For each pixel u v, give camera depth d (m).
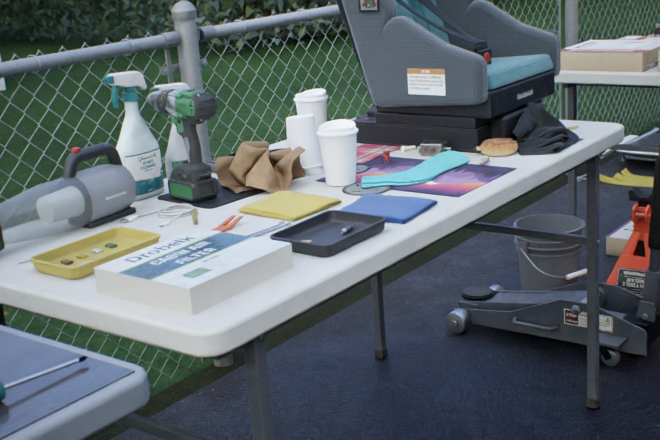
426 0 2.553
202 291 1.461
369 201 1.934
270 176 2.095
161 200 2.108
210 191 2.069
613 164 5.127
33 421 1.156
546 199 4.592
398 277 3.733
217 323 1.414
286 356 3.105
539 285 3.407
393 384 2.863
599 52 3.337
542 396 2.725
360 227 1.800
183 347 1.412
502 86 2.313
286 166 2.115
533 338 3.102
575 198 3.645
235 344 1.419
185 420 2.741
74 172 1.913
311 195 2.002
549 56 2.495
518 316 3.077
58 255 1.742
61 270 1.647
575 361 2.922
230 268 1.512
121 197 1.963
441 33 2.644
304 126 2.208
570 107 3.552
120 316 1.483
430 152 2.318
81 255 1.742
